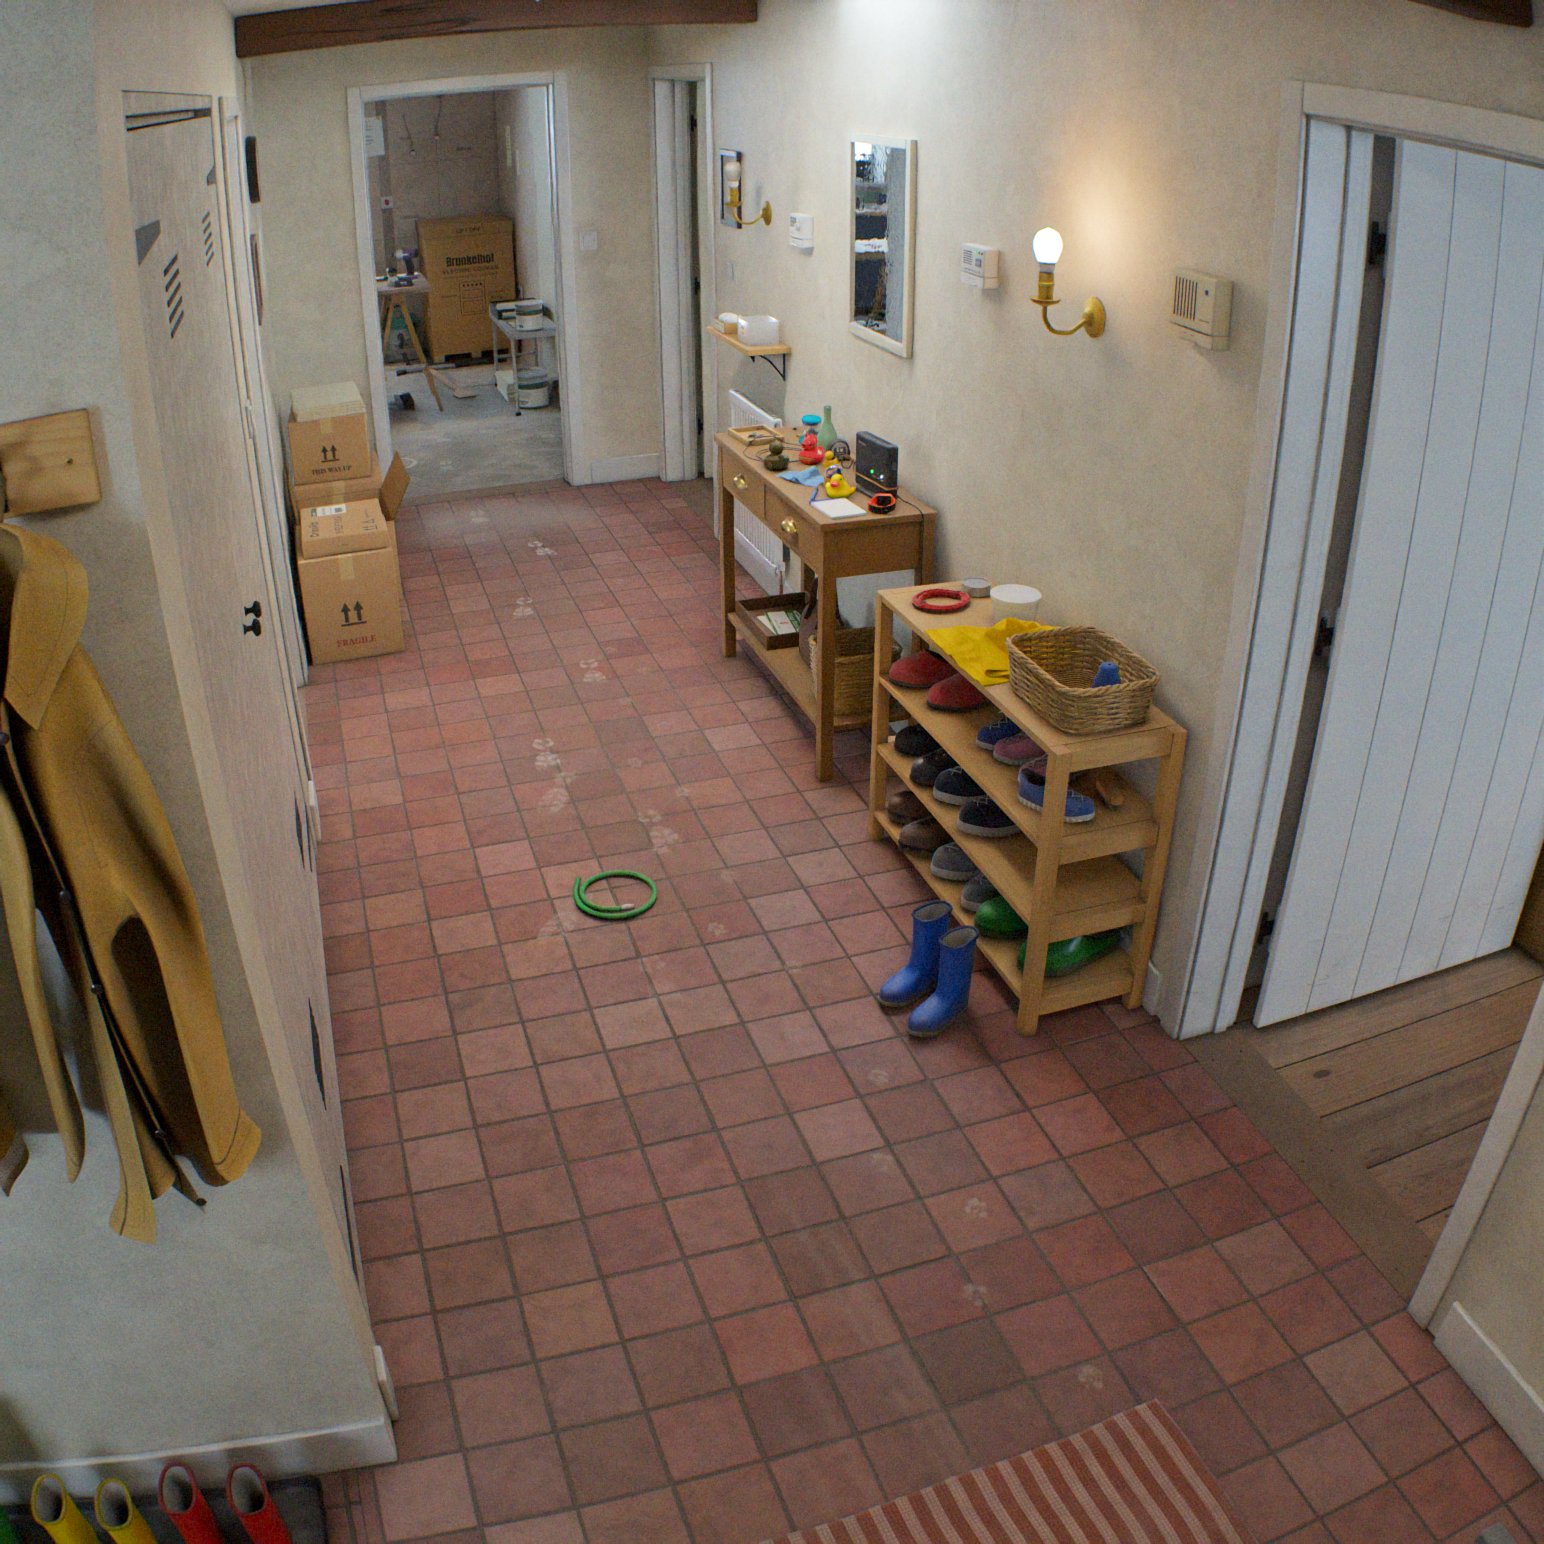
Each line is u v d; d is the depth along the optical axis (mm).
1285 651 2540
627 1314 2353
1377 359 2257
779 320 4719
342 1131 2698
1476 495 2460
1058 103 2747
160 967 1479
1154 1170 2641
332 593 4714
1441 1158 2605
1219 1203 2548
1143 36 2392
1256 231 2237
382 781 4071
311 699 4576
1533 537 2567
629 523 6122
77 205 1114
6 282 1123
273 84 5285
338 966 3261
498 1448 2090
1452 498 2443
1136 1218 2527
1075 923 2898
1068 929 2900
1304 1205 2528
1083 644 3130
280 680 3345
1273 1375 2171
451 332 9255
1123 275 2674
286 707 3436
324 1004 2940
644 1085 2896
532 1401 2179
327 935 3374
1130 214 2598
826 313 4285
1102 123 2609
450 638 5007
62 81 1049
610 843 3751
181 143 1986
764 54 4365
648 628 5057
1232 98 2196
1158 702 2865
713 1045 3011
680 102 5778
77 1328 1739
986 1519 1955
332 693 4616
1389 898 2938
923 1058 2964
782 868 3635
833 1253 2478
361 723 4409
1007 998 3140
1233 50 2151
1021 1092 2857
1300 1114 2754
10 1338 1712
